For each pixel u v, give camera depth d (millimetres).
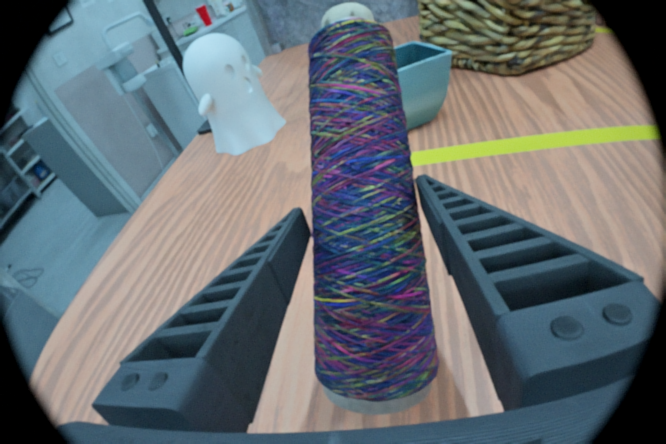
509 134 330
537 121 333
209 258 327
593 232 217
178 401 51
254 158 462
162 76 2086
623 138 274
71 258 2135
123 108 2084
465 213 88
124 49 1630
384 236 118
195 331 71
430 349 125
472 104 397
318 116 129
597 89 346
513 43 388
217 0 2634
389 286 117
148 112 1944
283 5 856
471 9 395
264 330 86
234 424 63
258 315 85
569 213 236
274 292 98
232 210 379
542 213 245
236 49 420
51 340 306
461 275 73
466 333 197
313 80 131
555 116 330
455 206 96
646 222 205
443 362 189
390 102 124
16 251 2643
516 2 341
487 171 299
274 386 209
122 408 53
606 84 349
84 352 280
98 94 1883
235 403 65
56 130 1807
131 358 67
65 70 1635
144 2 439
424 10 468
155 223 413
